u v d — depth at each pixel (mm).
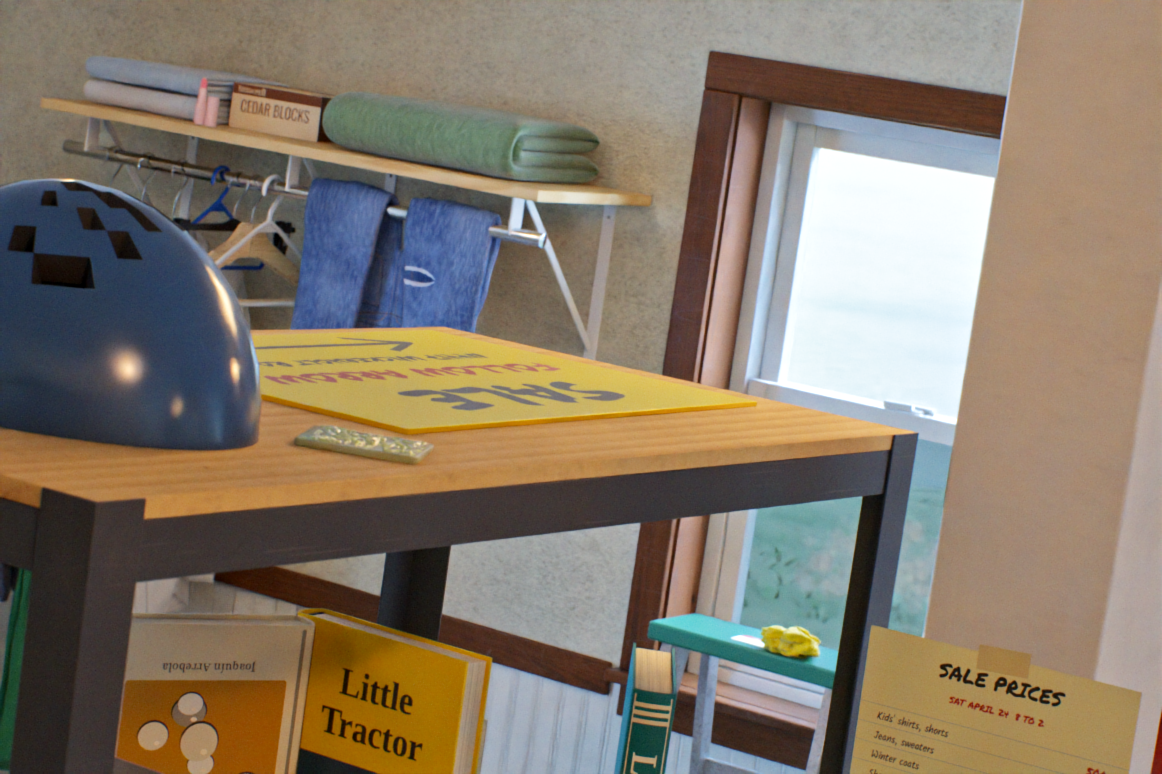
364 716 2207
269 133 5445
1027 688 2162
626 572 5306
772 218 5255
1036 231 2151
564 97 5353
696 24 5201
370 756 2205
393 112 5169
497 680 5462
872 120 5133
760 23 5132
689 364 5204
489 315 5453
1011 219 2162
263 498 1637
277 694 2194
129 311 1706
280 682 2193
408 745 2186
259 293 5743
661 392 2254
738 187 5198
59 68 6011
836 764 2316
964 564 2188
